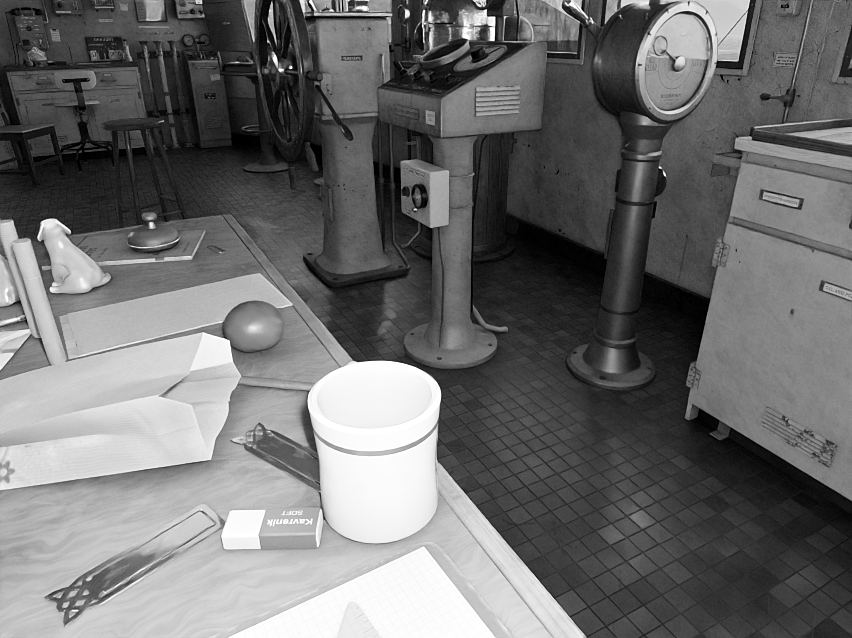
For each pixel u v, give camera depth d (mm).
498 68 1787
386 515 362
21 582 346
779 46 2081
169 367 467
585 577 1390
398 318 2655
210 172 5453
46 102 5672
